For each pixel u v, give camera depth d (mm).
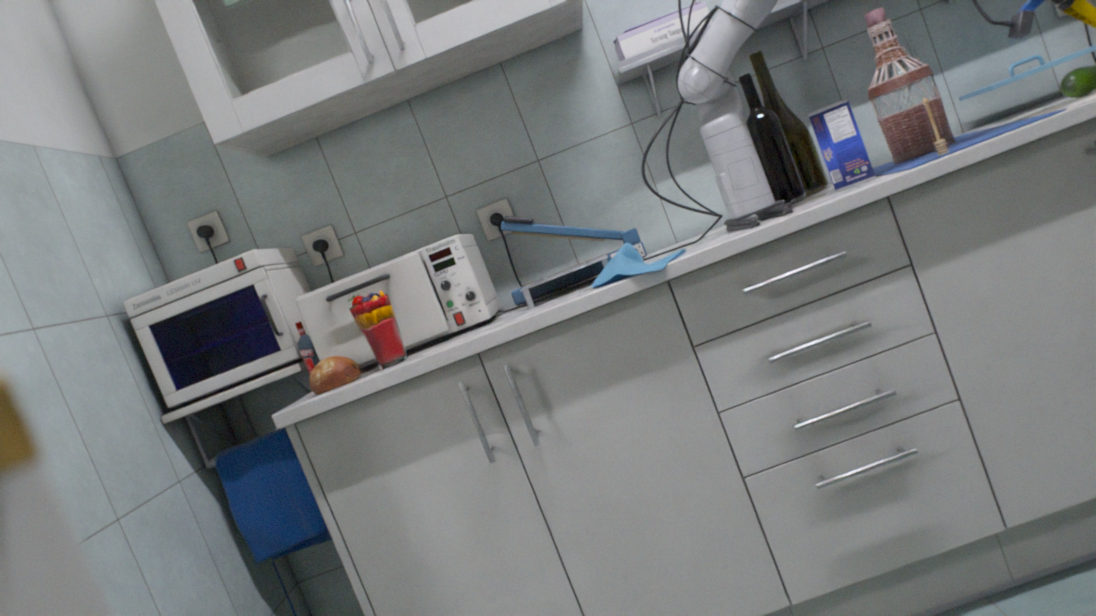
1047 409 1622
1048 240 1592
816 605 1741
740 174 1695
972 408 1627
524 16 1790
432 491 1678
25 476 184
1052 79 2057
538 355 1645
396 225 2143
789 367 1631
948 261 1602
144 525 1711
